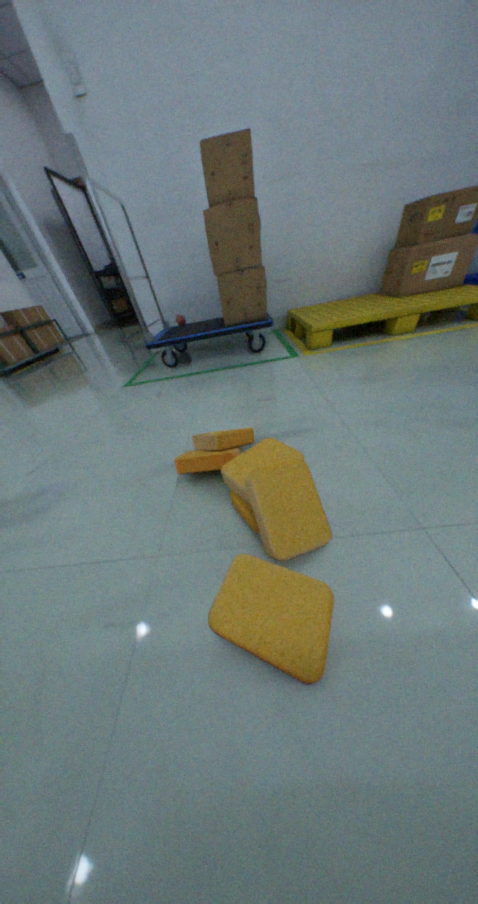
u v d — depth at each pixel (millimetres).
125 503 645
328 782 253
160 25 1079
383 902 202
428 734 266
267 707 304
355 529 474
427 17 1082
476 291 1310
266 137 1310
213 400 1080
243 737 288
